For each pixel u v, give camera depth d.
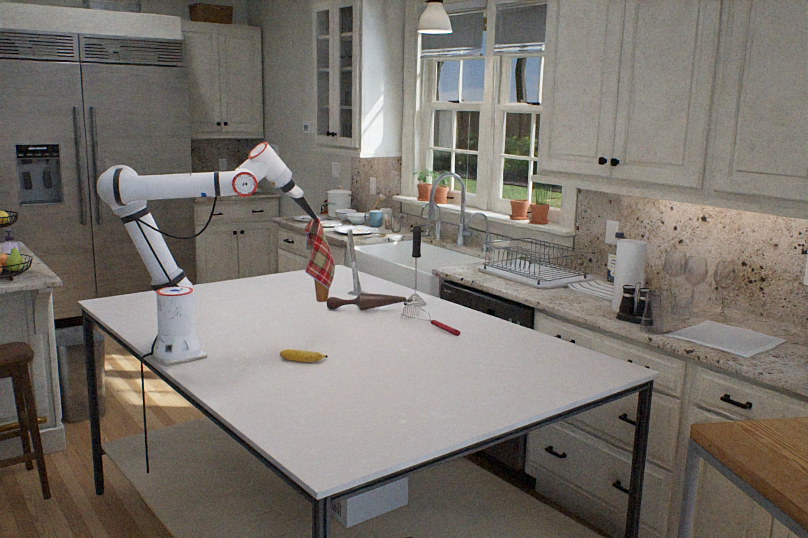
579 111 3.169
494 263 3.633
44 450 3.603
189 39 5.907
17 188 5.082
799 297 2.812
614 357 2.553
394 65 4.663
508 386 2.270
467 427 1.978
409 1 4.581
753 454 1.627
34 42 4.981
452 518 2.728
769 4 2.466
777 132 2.491
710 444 1.698
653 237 3.314
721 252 3.053
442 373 2.366
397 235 4.515
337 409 2.073
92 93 5.244
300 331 2.757
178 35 5.610
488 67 4.133
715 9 2.620
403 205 4.863
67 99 5.158
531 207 3.835
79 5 5.718
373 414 2.046
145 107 5.473
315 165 5.800
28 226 5.167
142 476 2.975
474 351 2.581
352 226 4.684
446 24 3.806
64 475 3.421
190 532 2.602
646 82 2.884
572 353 2.584
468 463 3.145
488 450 3.449
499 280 3.436
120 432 3.868
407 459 1.794
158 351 2.404
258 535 2.594
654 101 2.864
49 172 5.279
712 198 2.715
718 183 2.683
